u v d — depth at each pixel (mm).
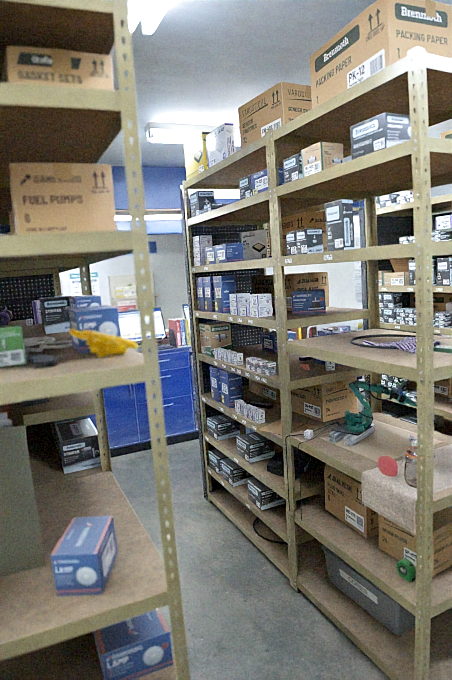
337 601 2349
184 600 2559
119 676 1311
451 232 4845
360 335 2424
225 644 2222
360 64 1793
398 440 2253
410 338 2111
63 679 1340
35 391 1069
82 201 1266
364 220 4142
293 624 2321
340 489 2362
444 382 3883
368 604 2229
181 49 2152
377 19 1668
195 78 2499
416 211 1521
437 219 4655
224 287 3037
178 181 4595
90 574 1243
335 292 6812
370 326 2627
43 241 1045
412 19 1655
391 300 3927
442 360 1699
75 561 1237
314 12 1896
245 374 2819
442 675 1847
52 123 1234
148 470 4371
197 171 3135
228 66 2376
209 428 3531
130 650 1317
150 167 4468
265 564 2835
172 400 4899
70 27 1163
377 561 2027
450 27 1714
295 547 2517
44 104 1017
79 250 1079
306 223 2594
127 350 1339
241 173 3121
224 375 3159
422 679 1741
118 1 1054
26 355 1368
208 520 3403
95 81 1205
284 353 2383
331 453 2163
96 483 1967
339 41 1895
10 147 1414
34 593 1270
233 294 2878
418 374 1600
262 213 3220
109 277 9691
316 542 2888
